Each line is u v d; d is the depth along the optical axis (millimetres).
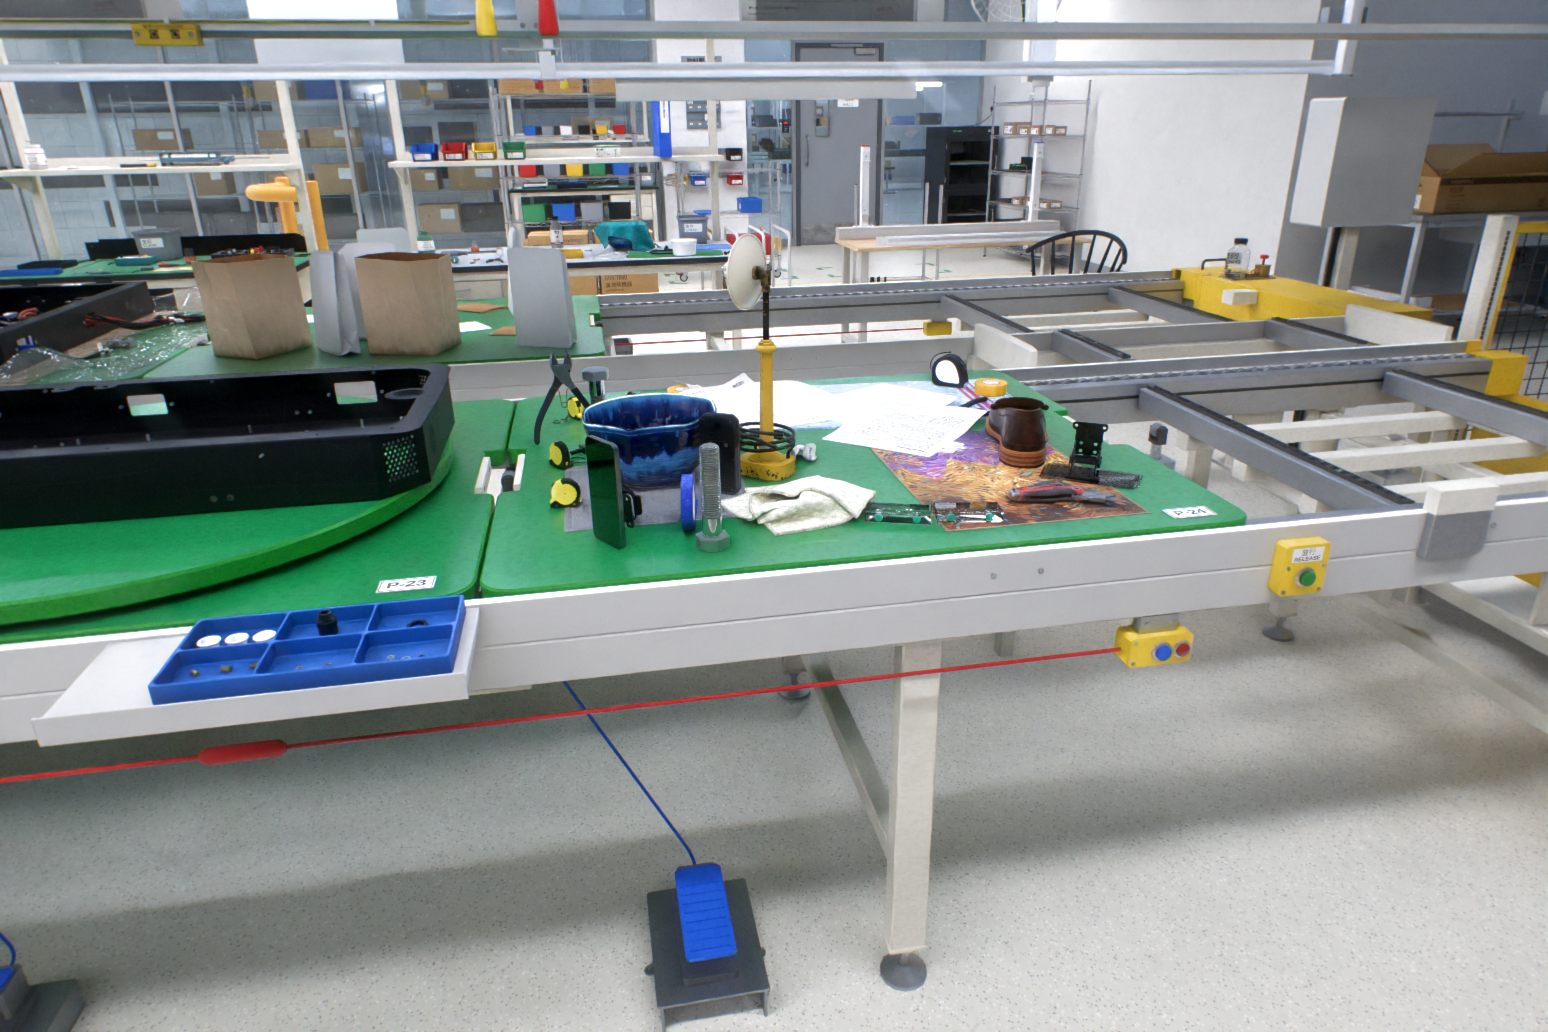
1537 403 2441
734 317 3398
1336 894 1796
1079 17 8877
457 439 1816
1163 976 1630
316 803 2078
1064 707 2379
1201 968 1644
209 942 1726
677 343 6391
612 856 1915
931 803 1497
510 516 1453
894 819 1505
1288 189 6443
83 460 1308
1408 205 3589
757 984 1553
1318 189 3546
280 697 1012
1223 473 3923
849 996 1601
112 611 1183
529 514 1460
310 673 1023
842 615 1309
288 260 2493
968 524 1399
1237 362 2401
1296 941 1695
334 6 2554
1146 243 8120
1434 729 2274
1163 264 7906
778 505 1403
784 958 1676
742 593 1268
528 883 1850
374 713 2395
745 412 1939
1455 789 2071
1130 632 1423
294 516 1352
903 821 1499
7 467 1293
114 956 1700
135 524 1332
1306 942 1693
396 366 1758
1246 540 1393
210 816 2043
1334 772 2130
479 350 2537
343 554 1332
